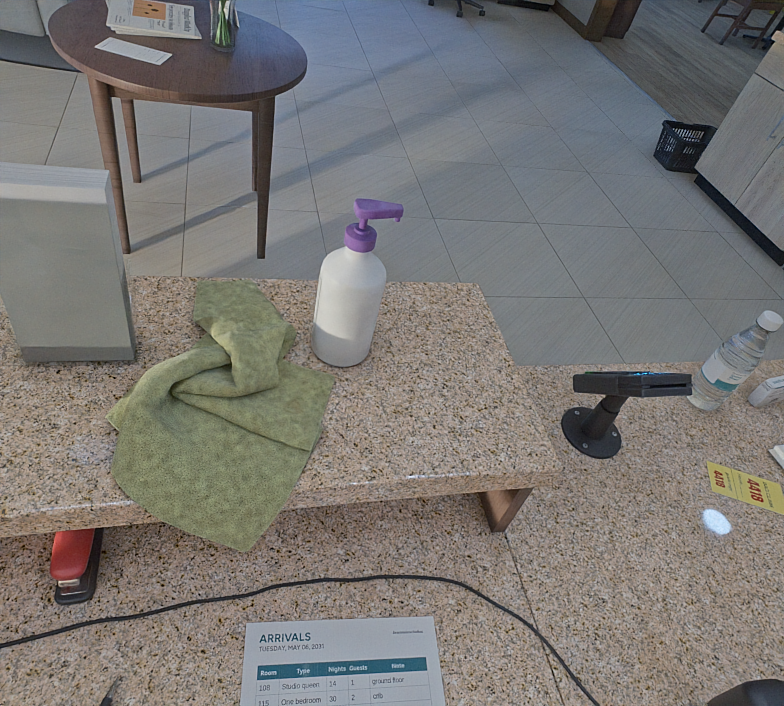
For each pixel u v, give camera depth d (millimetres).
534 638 704
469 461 632
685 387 797
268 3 4781
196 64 1979
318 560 718
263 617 661
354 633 667
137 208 2583
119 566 670
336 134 3438
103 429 574
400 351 729
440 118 3885
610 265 3019
